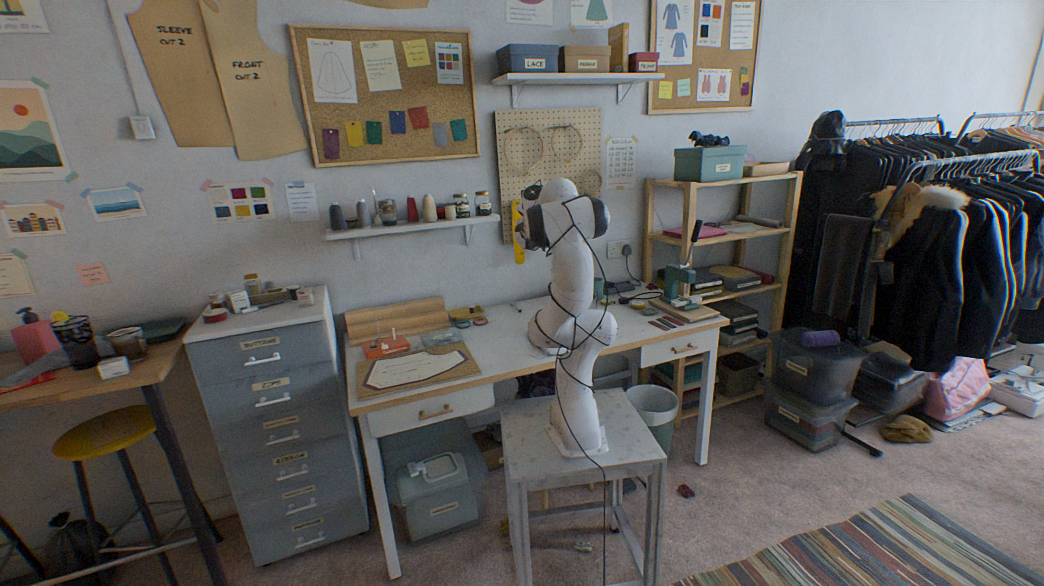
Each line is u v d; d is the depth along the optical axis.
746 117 2.462
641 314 1.989
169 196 1.614
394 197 1.899
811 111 2.623
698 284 2.232
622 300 2.104
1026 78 3.303
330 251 1.865
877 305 2.202
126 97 1.497
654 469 1.284
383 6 1.693
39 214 1.497
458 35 1.805
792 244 2.363
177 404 1.811
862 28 2.592
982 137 2.844
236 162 1.660
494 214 1.955
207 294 1.743
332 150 1.750
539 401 1.578
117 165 1.537
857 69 2.665
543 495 1.904
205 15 1.510
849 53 2.608
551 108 2.044
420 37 1.757
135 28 1.456
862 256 2.071
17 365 1.451
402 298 2.033
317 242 1.837
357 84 1.722
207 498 1.958
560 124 2.055
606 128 2.172
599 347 1.293
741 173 2.147
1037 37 3.216
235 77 1.584
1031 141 2.810
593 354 1.300
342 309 1.948
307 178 1.760
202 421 1.863
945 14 2.809
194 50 1.527
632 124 2.217
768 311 2.966
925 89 2.932
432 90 1.826
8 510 1.698
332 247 1.863
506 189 2.046
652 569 1.407
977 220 1.841
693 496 1.970
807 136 2.666
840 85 2.651
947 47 2.899
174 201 1.623
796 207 2.298
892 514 1.827
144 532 1.888
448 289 2.102
